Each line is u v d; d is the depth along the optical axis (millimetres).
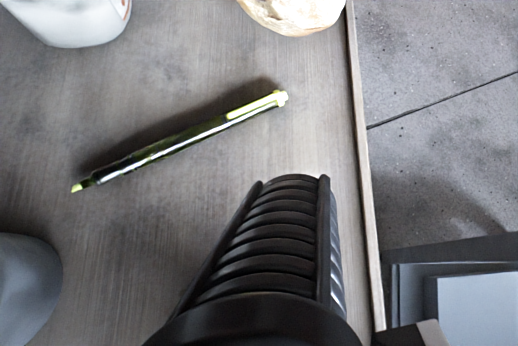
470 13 1522
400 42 1374
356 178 334
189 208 290
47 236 260
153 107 311
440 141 1262
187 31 344
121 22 316
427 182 1194
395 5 1434
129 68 317
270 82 346
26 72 295
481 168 1265
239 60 346
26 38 305
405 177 1181
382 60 1323
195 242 282
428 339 92
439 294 853
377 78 1290
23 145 276
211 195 297
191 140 299
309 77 359
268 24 329
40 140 280
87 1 273
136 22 334
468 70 1409
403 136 1233
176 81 324
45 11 264
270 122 332
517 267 1023
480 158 1279
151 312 259
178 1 352
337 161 335
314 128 341
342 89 363
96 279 258
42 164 275
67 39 295
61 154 281
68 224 266
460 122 1312
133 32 330
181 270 273
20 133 279
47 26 277
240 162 313
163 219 282
